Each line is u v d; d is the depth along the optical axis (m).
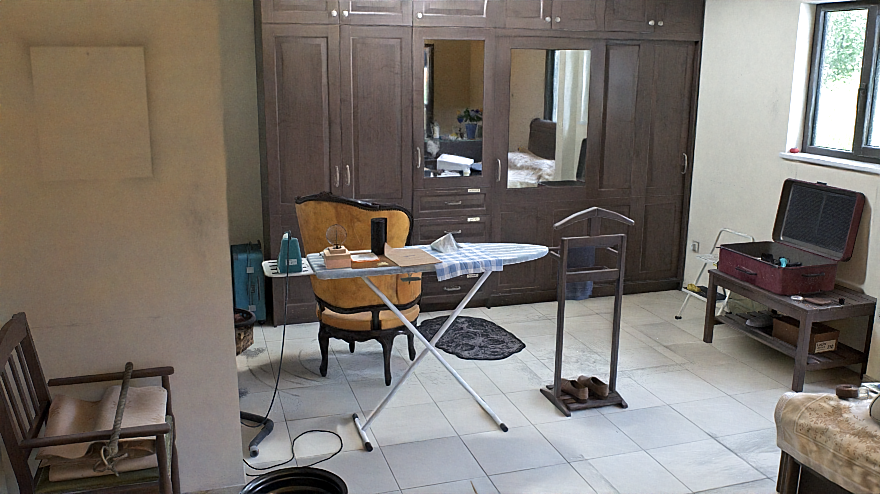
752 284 4.648
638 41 5.683
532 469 3.461
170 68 2.729
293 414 3.991
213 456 3.104
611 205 5.925
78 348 2.848
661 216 6.087
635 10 5.574
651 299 6.020
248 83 5.485
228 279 2.962
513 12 5.302
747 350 4.935
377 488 3.295
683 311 5.725
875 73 4.476
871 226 4.417
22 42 2.565
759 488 3.299
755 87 5.287
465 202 5.509
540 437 3.763
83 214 2.749
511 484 3.335
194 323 2.960
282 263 3.309
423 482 3.347
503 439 3.741
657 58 5.766
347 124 5.125
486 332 5.221
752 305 5.296
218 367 3.028
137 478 2.478
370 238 4.032
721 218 5.739
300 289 5.284
